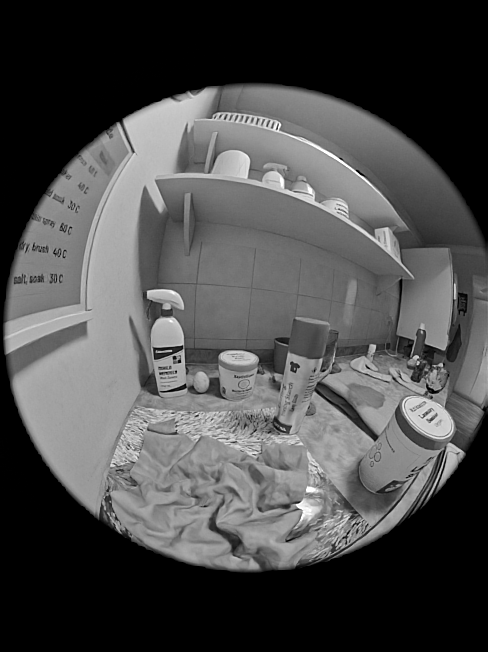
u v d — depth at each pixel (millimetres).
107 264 169
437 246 759
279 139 224
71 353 99
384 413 262
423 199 352
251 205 338
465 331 518
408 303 801
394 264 477
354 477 128
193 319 524
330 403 365
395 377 454
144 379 366
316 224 392
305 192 386
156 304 473
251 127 171
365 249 461
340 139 292
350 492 100
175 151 196
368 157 341
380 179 503
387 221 516
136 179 137
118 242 183
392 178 404
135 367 314
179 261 463
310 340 217
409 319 798
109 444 127
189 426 254
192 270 484
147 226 282
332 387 372
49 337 59
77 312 103
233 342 584
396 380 442
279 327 623
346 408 327
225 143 253
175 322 319
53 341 66
